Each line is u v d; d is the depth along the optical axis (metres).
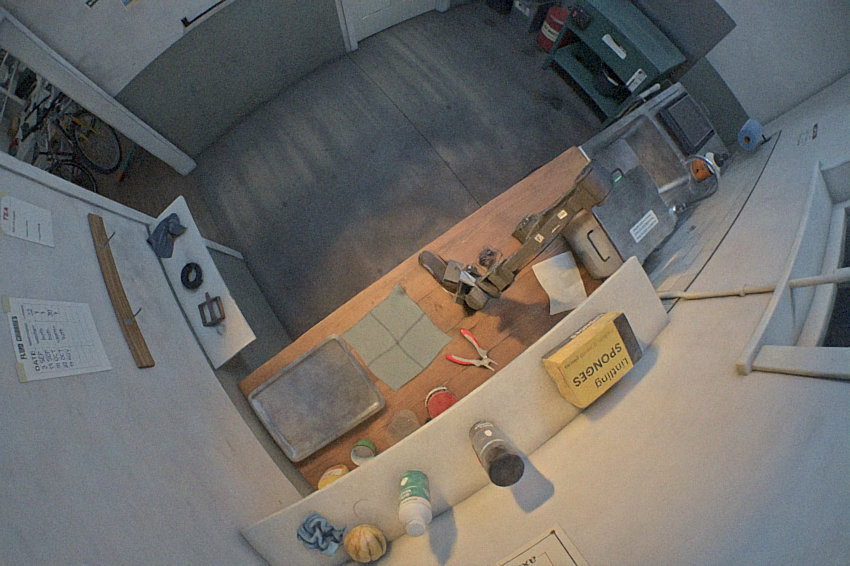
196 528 0.543
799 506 0.109
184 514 0.544
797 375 0.236
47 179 0.560
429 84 2.231
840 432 0.106
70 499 0.289
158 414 0.690
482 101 2.220
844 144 0.272
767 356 0.314
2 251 0.345
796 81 0.656
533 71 2.253
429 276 1.207
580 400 0.585
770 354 0.310
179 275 1.125
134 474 0.490
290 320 2.088
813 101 0.564
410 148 2.184
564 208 0.734
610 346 0.593
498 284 0.956
